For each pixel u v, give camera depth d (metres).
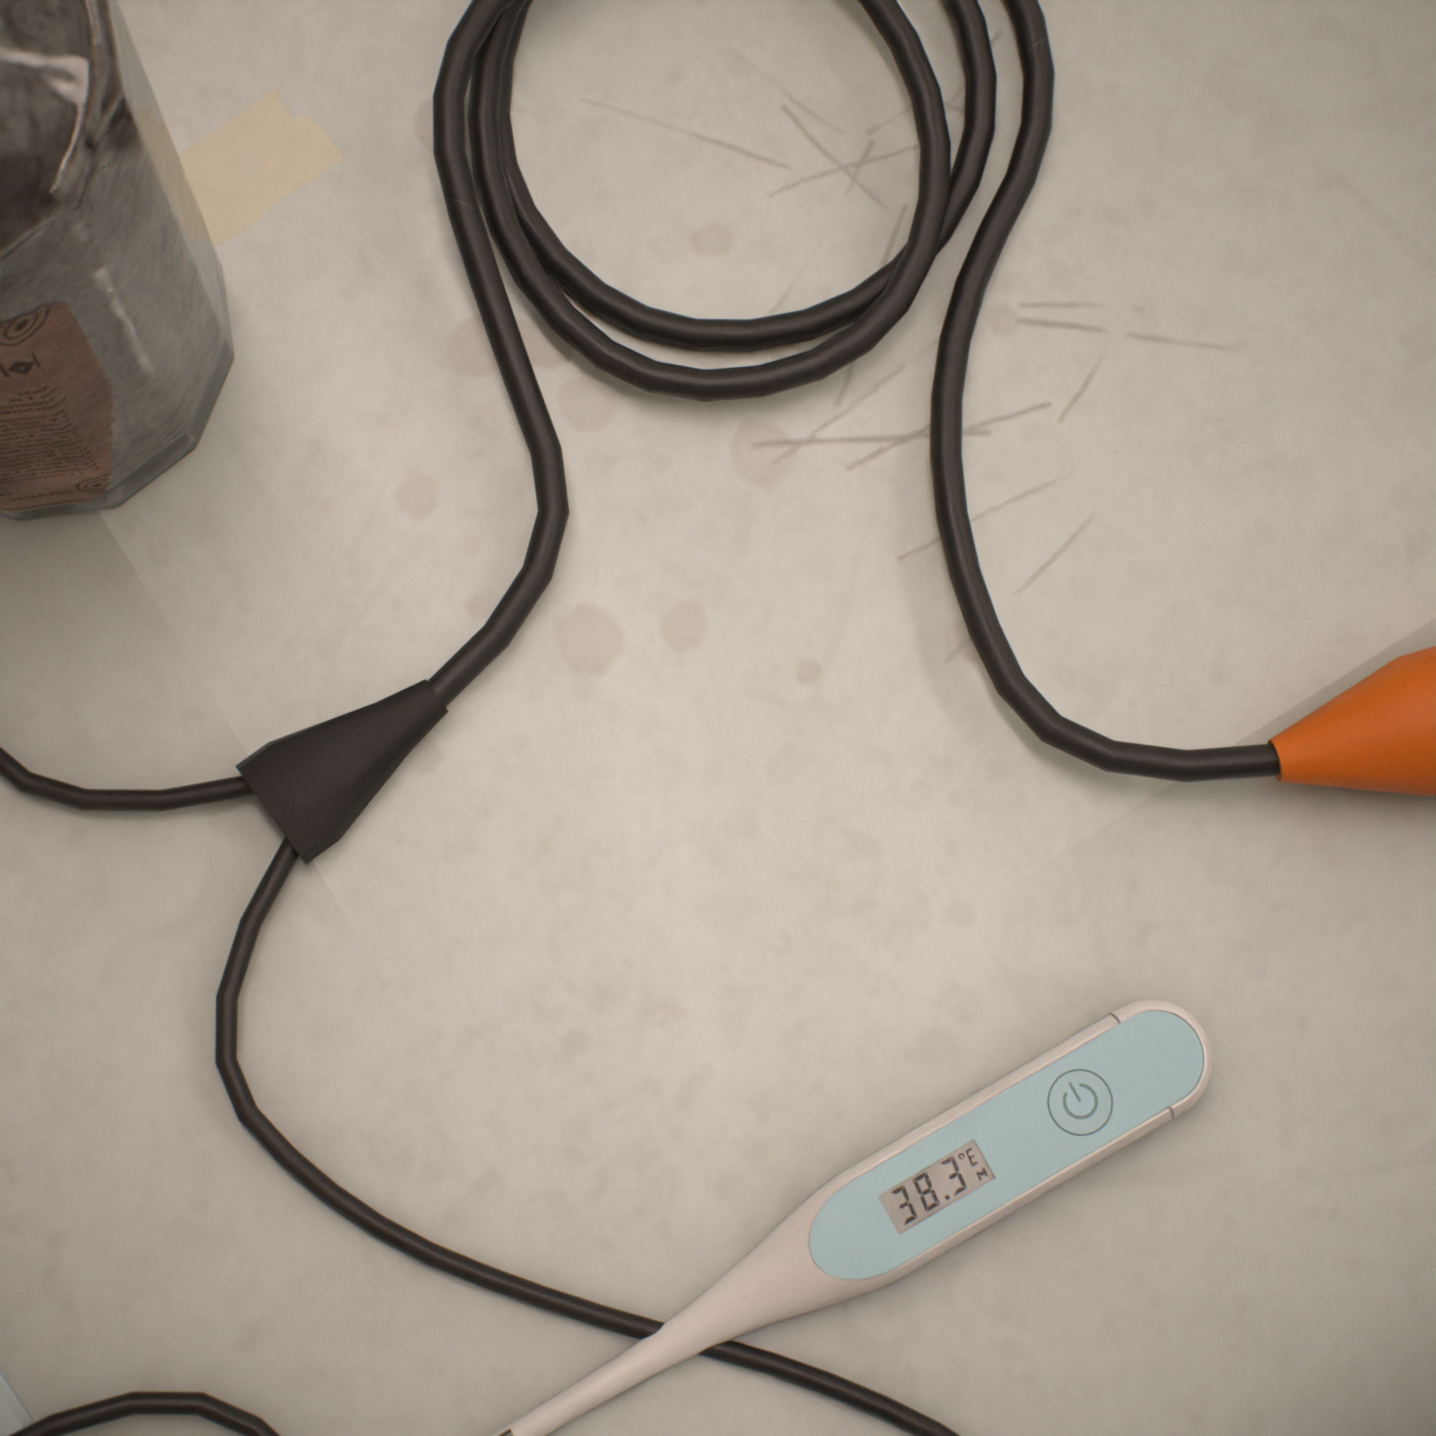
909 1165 0.479
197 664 0.498
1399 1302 0.486
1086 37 0.518
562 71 0.515
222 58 0.514
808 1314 0.484
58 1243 0.483
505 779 0.496
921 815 0.497
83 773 0.494
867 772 0.497
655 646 0.500
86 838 0.493
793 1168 0.487
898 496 0.505
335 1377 0.480
